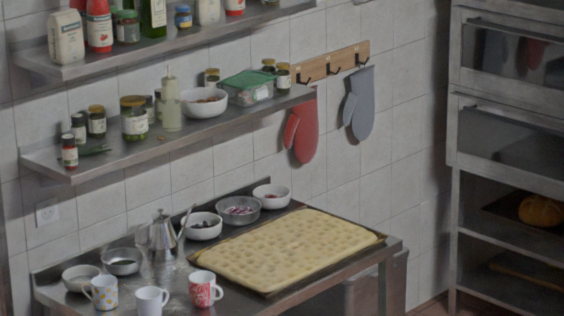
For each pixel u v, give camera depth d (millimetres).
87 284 3960
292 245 4313
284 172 4879
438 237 5755
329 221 4484
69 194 4135
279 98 4404
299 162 4928
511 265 5777
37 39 3883
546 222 5406
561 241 5321
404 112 5342
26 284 4098
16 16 3821
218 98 4304
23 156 3938
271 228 4443
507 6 4958
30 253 4079
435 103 5487
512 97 5097
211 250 4302
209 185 4596
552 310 5385
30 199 4026
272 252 4265
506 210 5605
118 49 3848
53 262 4157
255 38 4583
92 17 3765
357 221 5290
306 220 4506
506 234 5433
